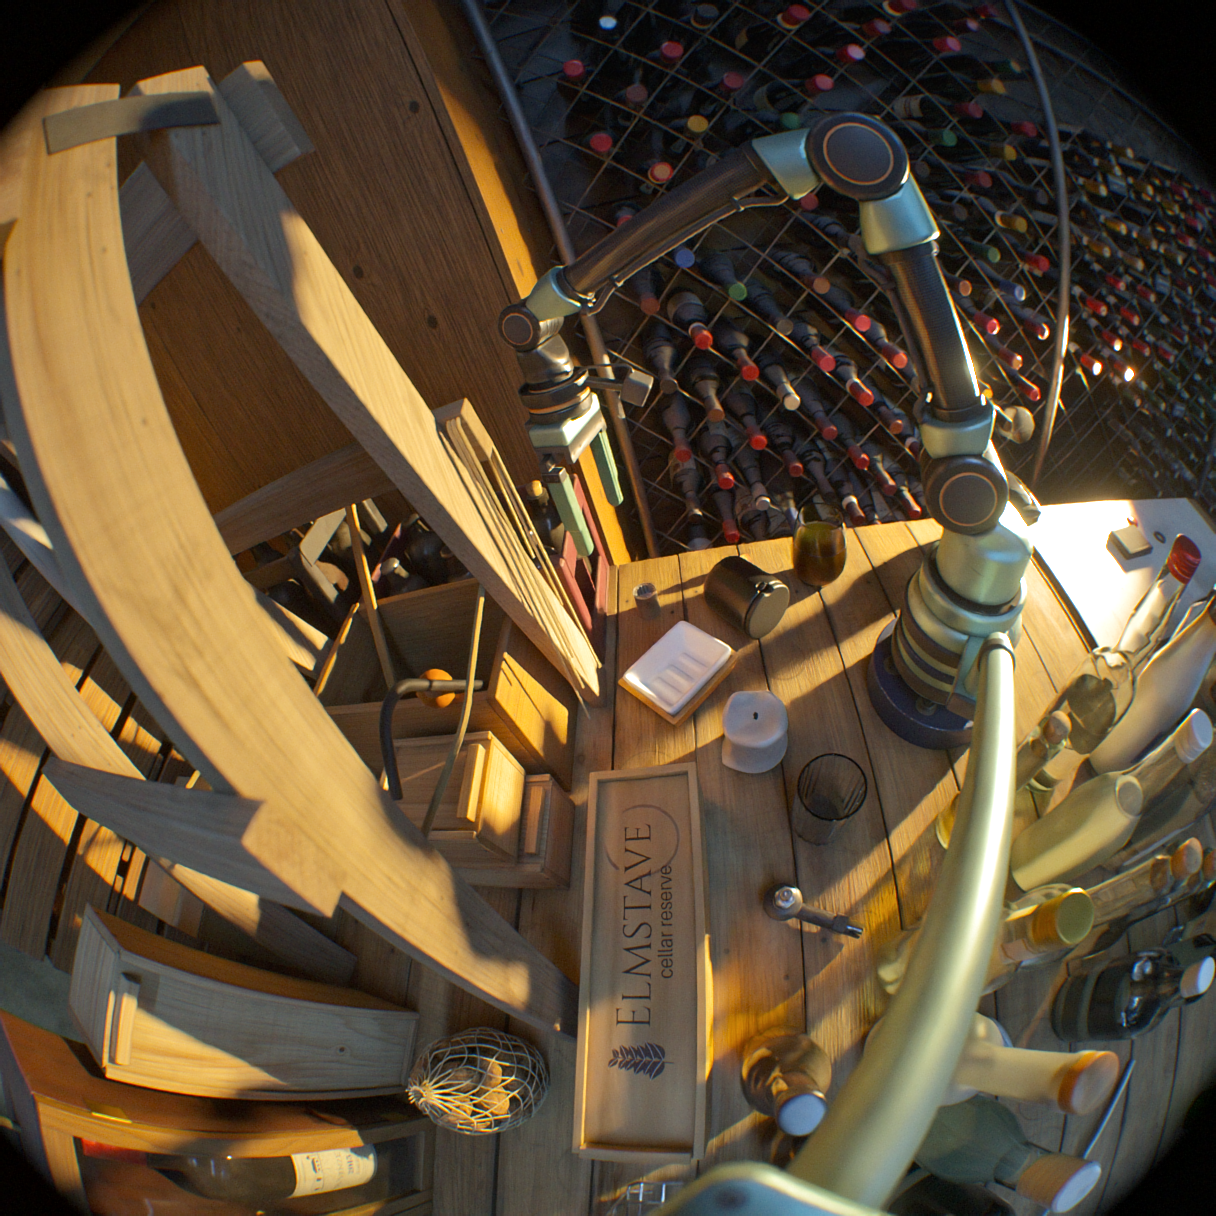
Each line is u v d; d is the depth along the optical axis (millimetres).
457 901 228
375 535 741
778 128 399
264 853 109
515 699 447
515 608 399
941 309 209
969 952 81
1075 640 446
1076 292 449
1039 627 483
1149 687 247
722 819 486
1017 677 457
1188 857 81
